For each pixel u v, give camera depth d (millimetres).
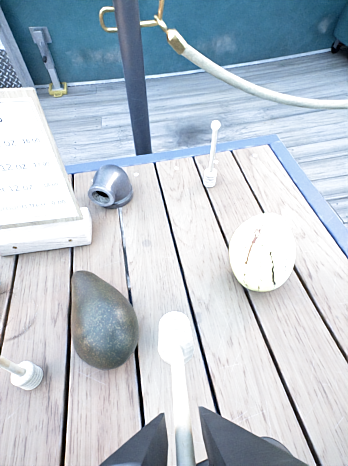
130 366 305
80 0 1860
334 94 2013
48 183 342
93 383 297
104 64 2136
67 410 297
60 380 301
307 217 421
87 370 305
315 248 389
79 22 1936
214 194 456
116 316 275
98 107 2025
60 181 342
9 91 269
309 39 2285
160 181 479
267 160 501
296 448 265
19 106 278
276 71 2247
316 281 359
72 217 385
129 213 436
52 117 1956
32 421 282
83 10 1896
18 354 318
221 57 2245
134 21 564
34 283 368
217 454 79
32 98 275
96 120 1930
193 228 415
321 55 2353
